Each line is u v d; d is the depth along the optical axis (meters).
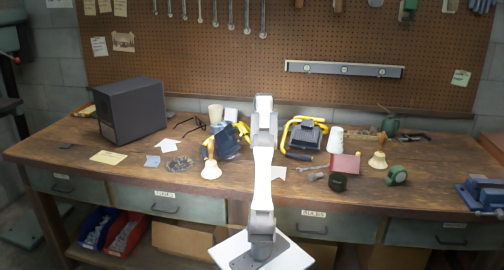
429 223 0.984
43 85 1.922
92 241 1.615
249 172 1.159
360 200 0.997
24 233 1.801
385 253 1.321
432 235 1.000
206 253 1.458
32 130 2.101
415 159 1.256
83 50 1.742
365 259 1.423
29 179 1.298
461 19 1.305
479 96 1.430
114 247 1.574
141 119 1.396
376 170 1.178
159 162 1.216
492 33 1.309
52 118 2.013
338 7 1.352
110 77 1.775
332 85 1.543
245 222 1.157
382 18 1.378
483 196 0.869
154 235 1.521
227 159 1.252
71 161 1.206
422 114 1.499
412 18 1.310
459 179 1.099
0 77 1.980
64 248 1.545
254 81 1.614
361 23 1.405
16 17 1.581
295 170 1.176
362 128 1.568
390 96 1.507
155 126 1.474
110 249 1.558
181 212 1.172
